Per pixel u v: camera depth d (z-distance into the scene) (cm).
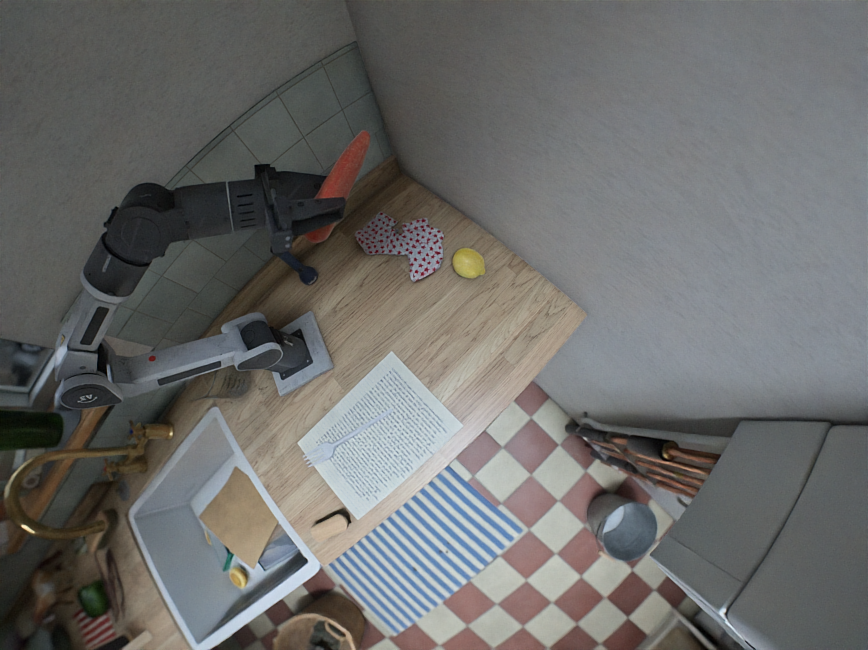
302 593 117.1
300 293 65.4
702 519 26.9
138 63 20.8
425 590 111.8
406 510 126.2
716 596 17.7
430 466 50.5
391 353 57.9
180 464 60.2
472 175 51.2
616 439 78.3
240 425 57.9
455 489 126.5
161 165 31.7
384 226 66.9
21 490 34.9
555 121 28.4
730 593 16.8
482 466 128.8
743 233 19.1
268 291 67.1
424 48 32.0
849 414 16.8
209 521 64.0
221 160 38.3
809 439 20.1
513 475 125.1
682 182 21.5
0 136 14.4
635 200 28.0
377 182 68.9
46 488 39.3
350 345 59.7
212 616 51.3
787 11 7.3
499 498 122.7
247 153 40.9
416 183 70.2
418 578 114.3
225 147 37.2
